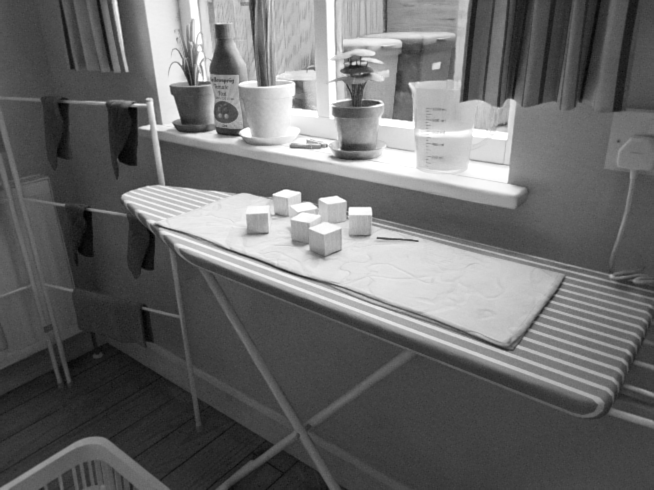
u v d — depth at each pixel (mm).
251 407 1708
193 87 1380
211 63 1332
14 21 1726
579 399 570
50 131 1510
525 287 786
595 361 627
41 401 1916
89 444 1359
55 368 1946
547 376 604
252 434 1738
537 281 802
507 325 695
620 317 712
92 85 1706
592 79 755
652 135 766
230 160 1407
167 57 1504
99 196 1913
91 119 1777
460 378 1167
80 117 1817
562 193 904
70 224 1619
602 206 871
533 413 1080
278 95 1226
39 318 1907
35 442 1732
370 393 1362
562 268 847
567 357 635
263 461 1355
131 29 1489
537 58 742
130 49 1521
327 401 1481
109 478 1364
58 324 1967
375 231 1002
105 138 1761
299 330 1457
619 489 1016
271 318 1517
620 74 698
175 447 1696
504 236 995
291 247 943
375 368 1321
